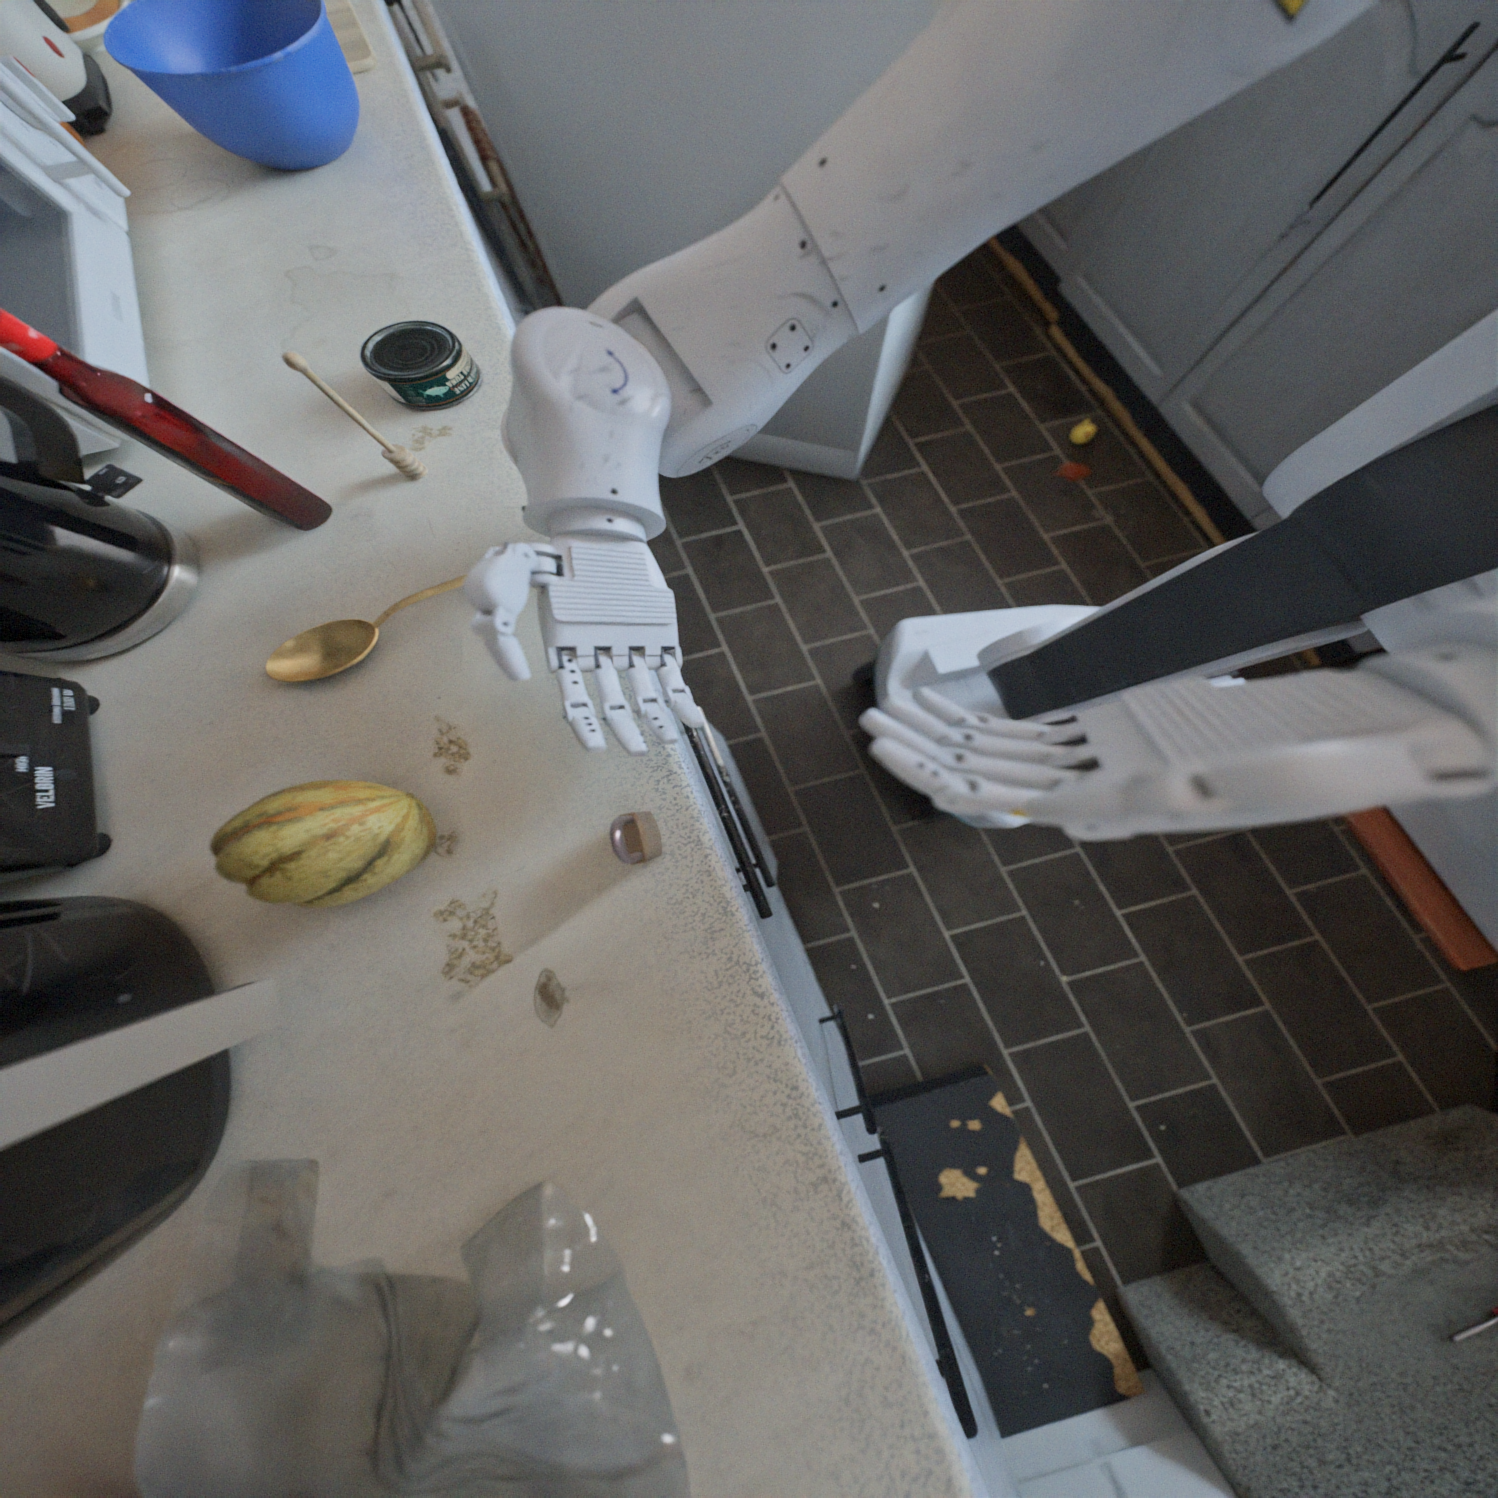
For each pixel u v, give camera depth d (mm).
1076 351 1521
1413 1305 791
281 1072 299
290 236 487
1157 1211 995
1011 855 1177
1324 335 960
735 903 319
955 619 931
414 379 395
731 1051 295
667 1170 281
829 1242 270
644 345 265
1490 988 1079
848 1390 254
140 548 351
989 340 1581
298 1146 289
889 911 1153
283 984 312
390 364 400
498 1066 297
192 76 419
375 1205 281
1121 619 508
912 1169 987
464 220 490
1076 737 197
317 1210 281
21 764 308
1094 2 163
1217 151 993
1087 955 1118
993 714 961
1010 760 200
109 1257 237
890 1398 253
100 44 572
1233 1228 902
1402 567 300
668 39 676
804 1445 250
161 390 441
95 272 415
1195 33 172
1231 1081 1048
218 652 373
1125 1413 882
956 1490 244
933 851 1185
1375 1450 742
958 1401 308
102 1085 196
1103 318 1341
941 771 173
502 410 424
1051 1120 1039
